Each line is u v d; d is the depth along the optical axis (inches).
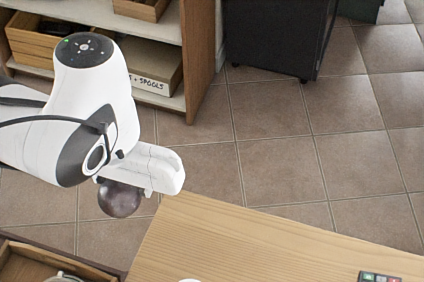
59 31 102.64
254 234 48.02
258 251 47.14
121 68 29.78
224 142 99.09
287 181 94.46
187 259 46.80
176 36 88.53
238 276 45.91
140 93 100.19
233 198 92.77
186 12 83.19
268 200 92.49
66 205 92.25
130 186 38.44
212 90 105.59
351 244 47.36
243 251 47.16
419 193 92.80
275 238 47.79
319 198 92.57
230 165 96.34
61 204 92.35
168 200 49.95
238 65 108.63
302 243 47.49
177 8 92.15
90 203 92.44
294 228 48.29
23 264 56.12
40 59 101.99
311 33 96.44
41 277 55.34
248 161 96.76
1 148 28.81
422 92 105.01
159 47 100.06
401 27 114.81
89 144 28.32
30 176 95.42
